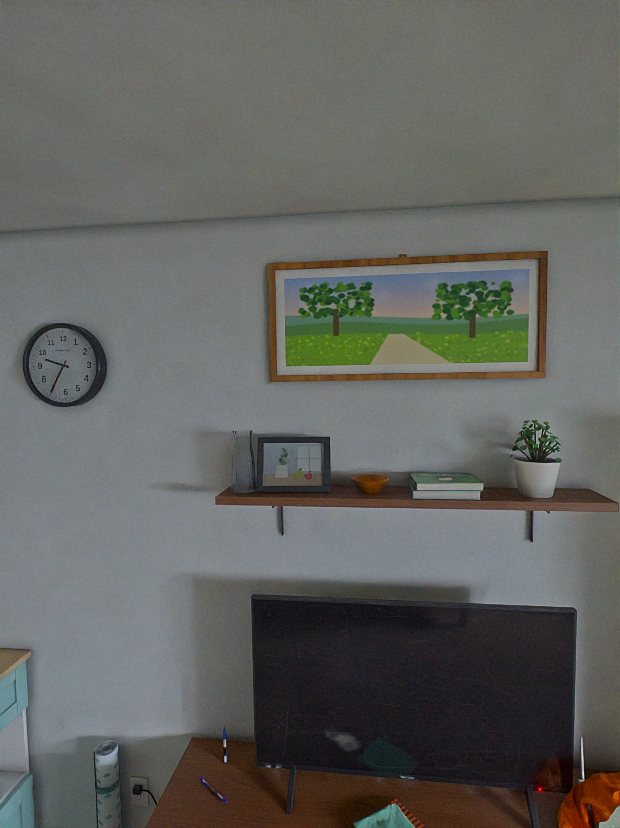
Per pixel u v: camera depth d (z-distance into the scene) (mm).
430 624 1414
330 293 1582
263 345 1634
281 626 1471
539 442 1544
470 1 710
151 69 852
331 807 1435
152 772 1795
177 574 1730
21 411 1762
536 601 1580
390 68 858
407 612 1420
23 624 1821
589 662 1572
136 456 1718
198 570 1719
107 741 1768
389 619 1428
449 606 1404
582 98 957
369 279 1563
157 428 1701
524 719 1398
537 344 1513
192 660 1745
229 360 1652
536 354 1516
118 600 1765
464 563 1600
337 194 1420
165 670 1761
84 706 1812
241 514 1684
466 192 1418
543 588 1574
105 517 1749
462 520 1591
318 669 1466
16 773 1824
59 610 1798
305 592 1675
